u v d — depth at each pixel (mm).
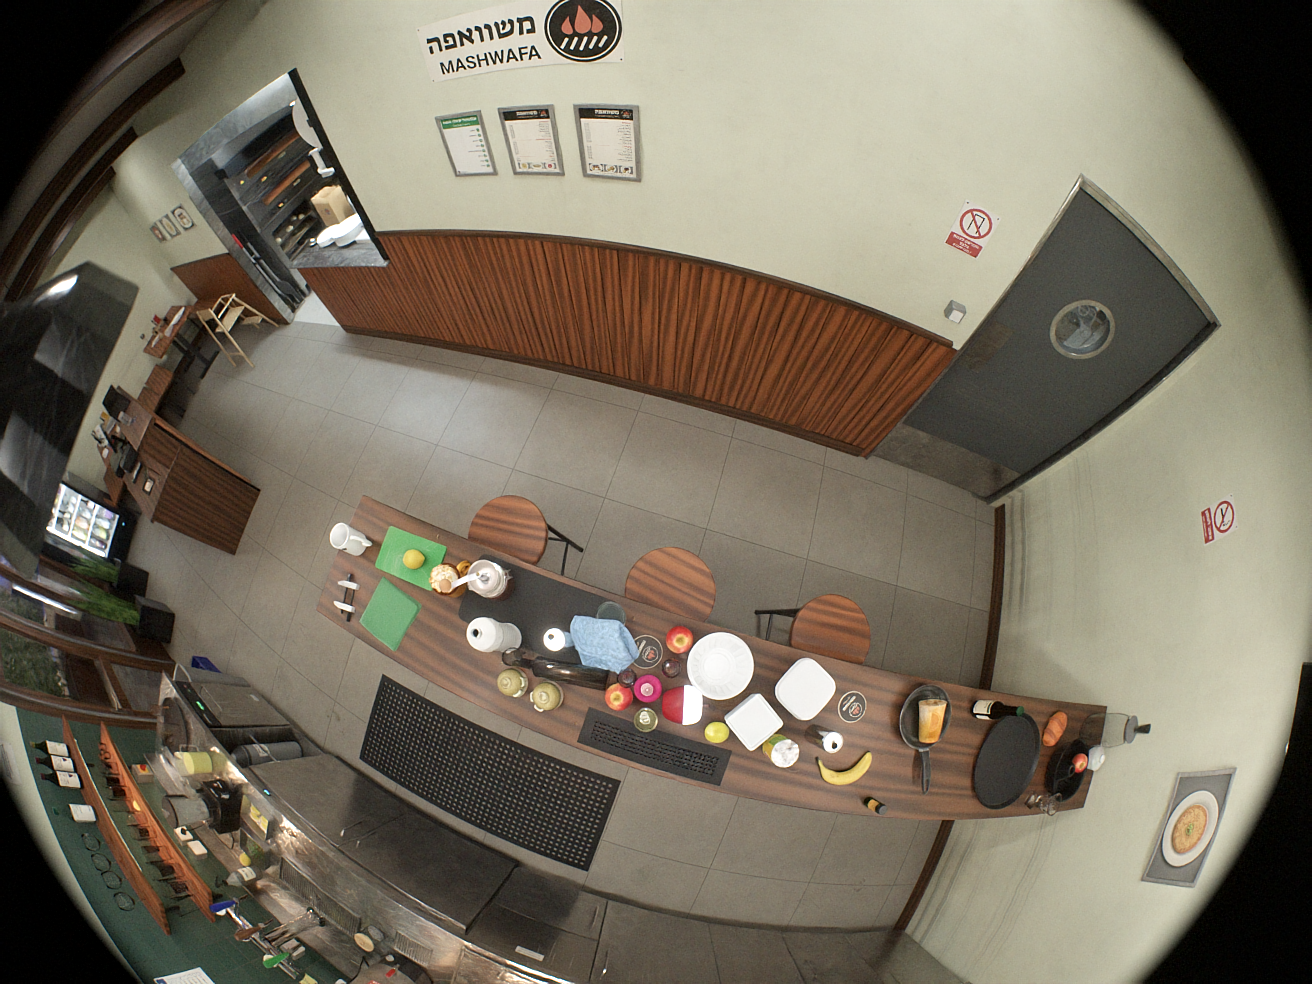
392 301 2509
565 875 1691
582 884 1670
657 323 2072
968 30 402
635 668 1142
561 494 2477
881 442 2277
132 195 1258
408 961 800
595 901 1505
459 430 2662
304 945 678
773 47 734
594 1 693
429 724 1997
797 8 587
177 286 2776
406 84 1009
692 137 1120
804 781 996
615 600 1213
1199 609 543
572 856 1734
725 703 1096
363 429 2711
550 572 1247
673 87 957
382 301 2534
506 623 1162
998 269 1056
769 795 989
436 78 991
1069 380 1265
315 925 774
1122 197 485
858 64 684
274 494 2557
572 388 2740
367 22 685
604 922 1333
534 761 1934
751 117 986
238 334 3350
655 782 1895
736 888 1632
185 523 1865
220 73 622
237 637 2149
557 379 2771
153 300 2473
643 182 1351
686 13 697
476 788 1879
